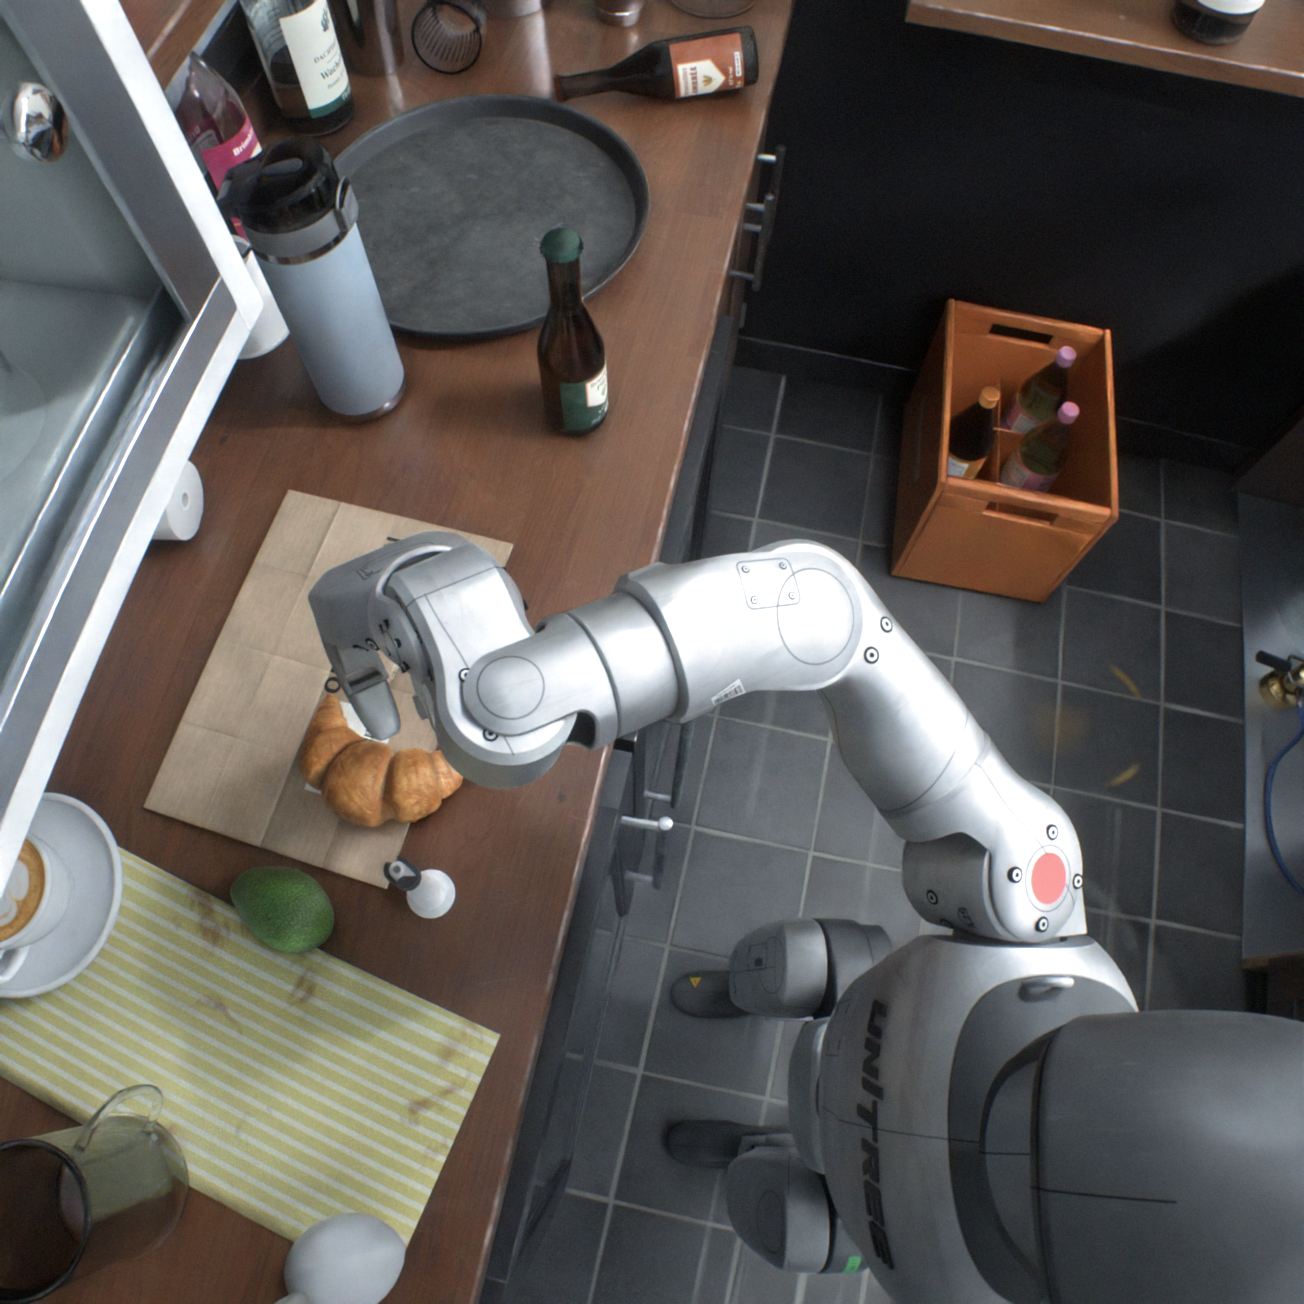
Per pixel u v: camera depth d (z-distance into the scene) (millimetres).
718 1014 1490
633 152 928
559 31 1041
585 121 953
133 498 376
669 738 1673
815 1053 774
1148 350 1640
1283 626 1748
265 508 805
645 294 888
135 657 755
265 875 644
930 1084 446
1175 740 1670
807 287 1716
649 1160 1428
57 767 721
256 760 720
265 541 789
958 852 470
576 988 717
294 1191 611
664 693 396
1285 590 1737
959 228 1506
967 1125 423
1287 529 1826
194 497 788
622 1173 1420
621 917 1398
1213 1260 239
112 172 315
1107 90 1220
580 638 383
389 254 905
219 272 397
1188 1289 241
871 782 458
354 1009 657
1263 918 1547
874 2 1188
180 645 759
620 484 811
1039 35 913
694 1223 1393
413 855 698
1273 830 1603
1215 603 1770
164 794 710
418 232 915
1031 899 451
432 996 662
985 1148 370
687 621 391
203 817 704
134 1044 645
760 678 410
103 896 671
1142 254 1455
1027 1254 331
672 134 973
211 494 811
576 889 705
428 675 391
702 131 975
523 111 972
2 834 335
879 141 1390
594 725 417
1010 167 1374
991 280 1591
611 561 785
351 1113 631
